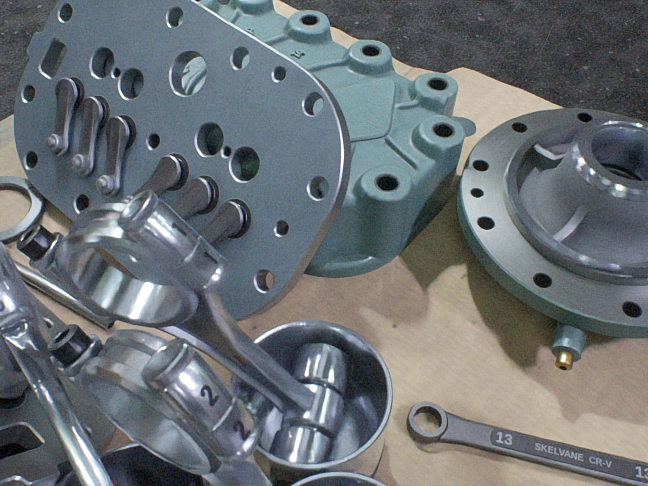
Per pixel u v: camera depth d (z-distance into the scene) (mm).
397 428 373
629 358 404
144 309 287
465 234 412
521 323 417
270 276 434
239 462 216
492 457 364
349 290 429
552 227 405
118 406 249
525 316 421
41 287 417
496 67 823
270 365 309
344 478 290
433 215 463
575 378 395
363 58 475
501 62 830
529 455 359
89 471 278
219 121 396
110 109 432
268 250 379
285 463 292
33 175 460
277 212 378
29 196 465
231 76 393
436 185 443
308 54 488
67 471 301
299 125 373
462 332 412
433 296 428
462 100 548
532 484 355
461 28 872
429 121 435
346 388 342
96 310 287
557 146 450
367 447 297
